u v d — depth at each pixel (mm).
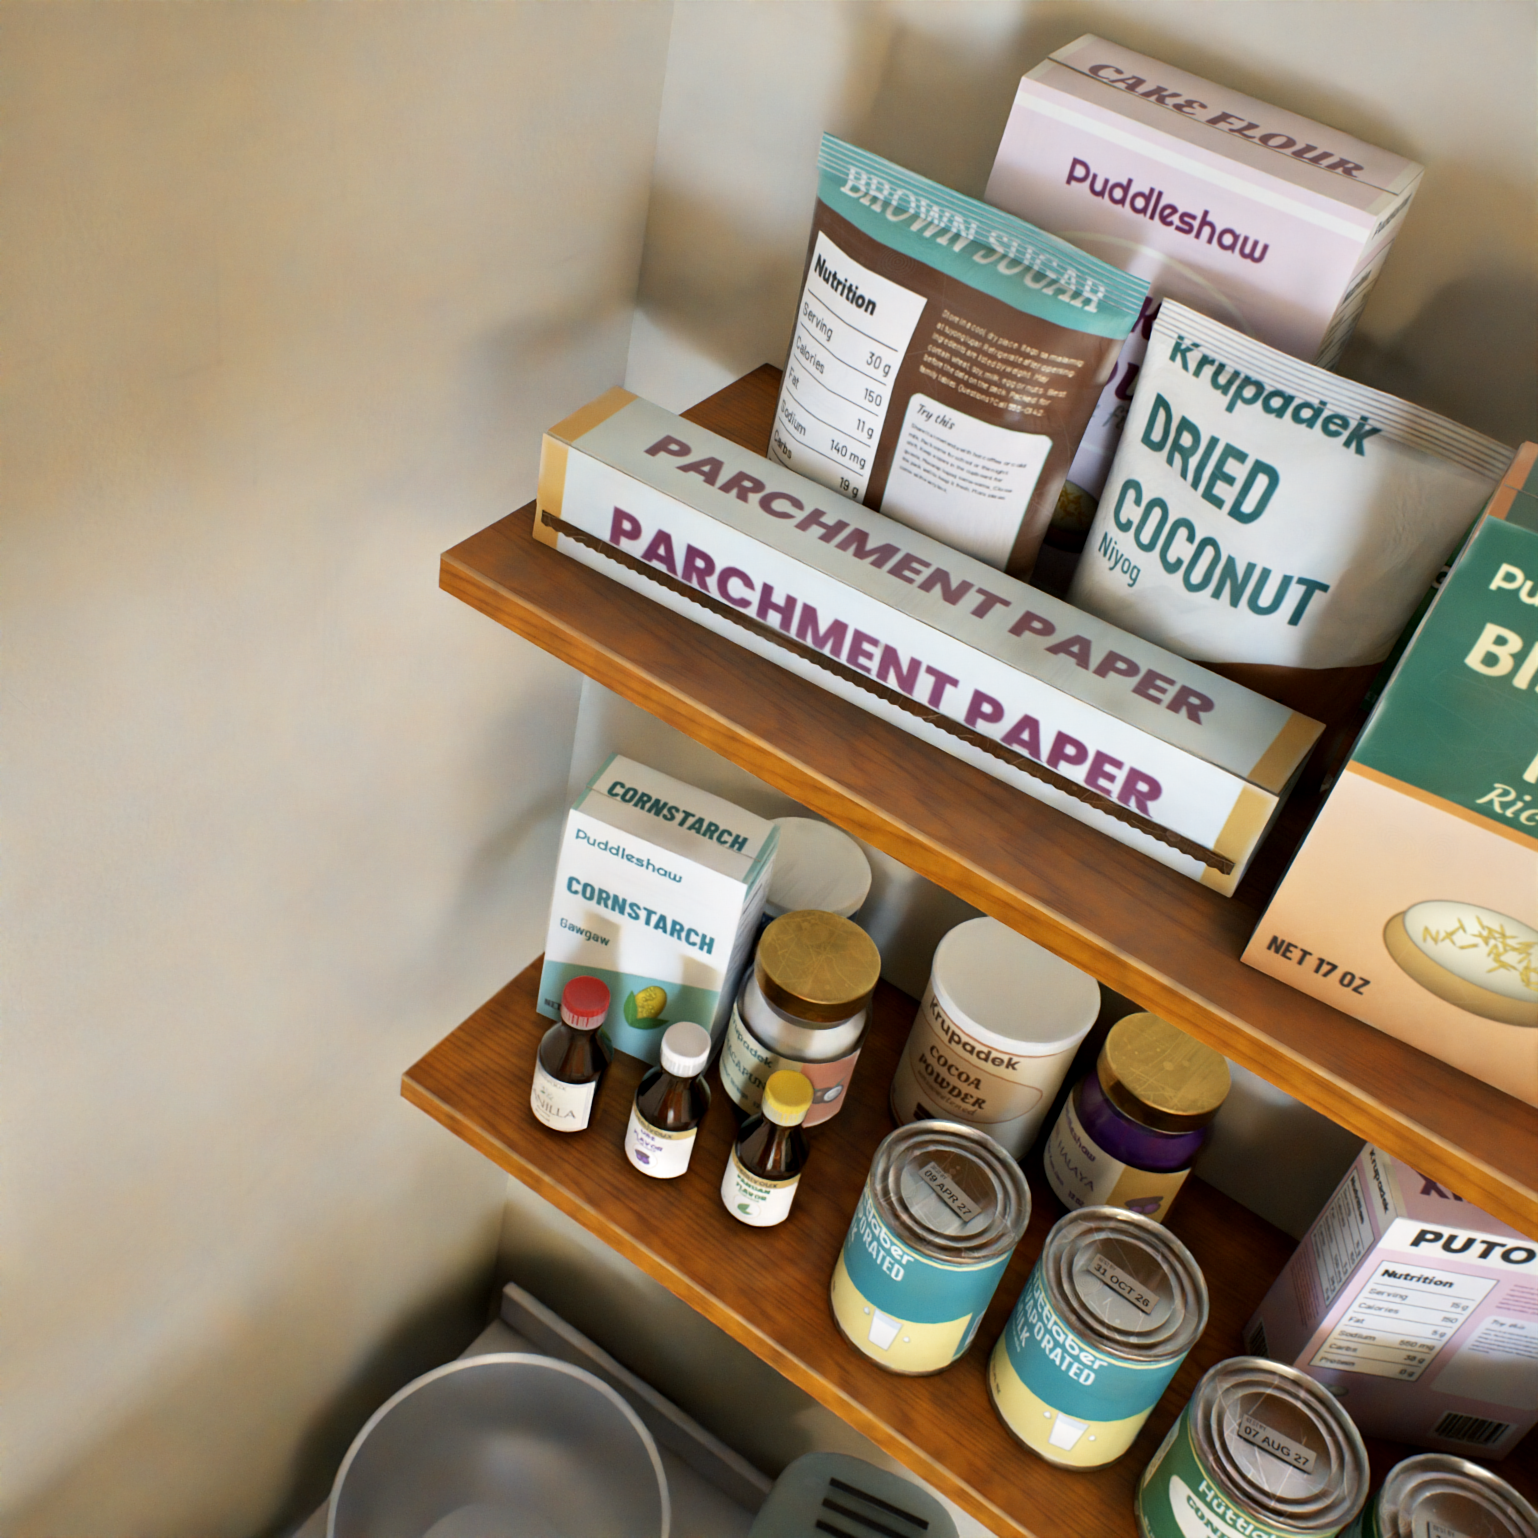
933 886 999
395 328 761
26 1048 804
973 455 676
